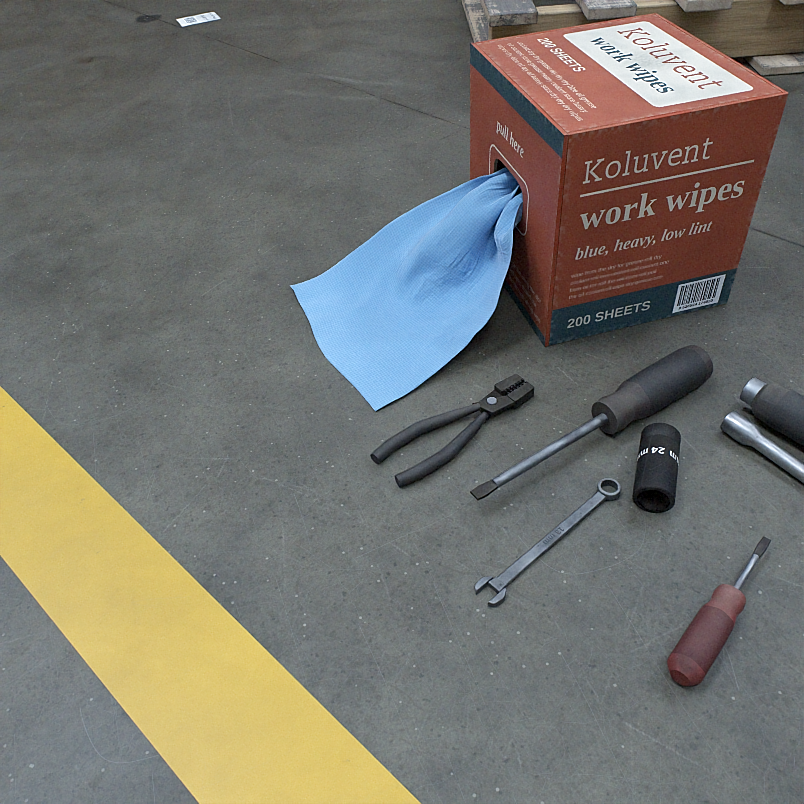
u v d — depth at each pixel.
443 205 0.897
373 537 0.660
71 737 0.548
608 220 0.736
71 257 1.004
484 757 0.524
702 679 0.540
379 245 0.929
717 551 0.632
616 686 0.555
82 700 0.568
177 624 0.608
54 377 0.833
